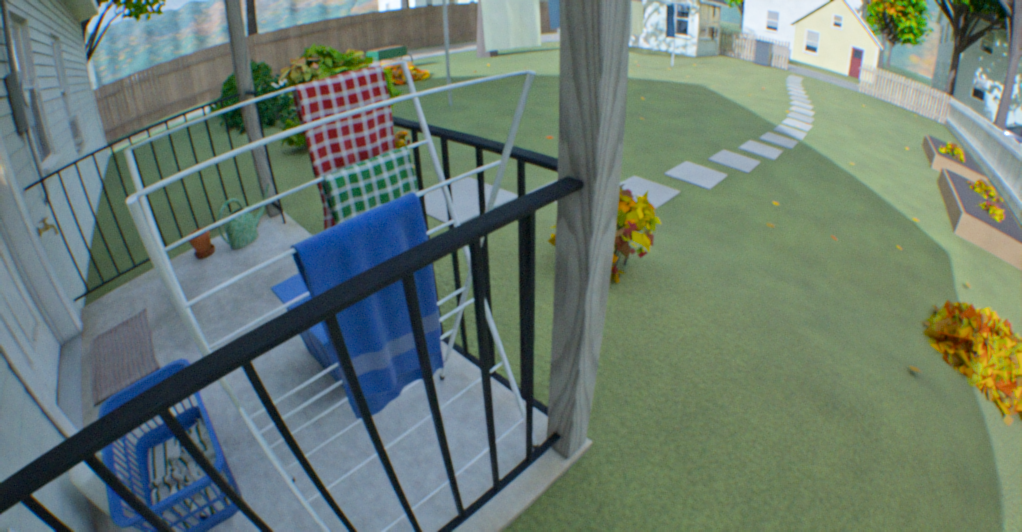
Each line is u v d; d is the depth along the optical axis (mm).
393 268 579
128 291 2061
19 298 1258
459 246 637
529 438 1110
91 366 1530
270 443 1314
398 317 802
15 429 710
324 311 510
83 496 959
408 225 754
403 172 988
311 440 1338
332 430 1378
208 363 429
